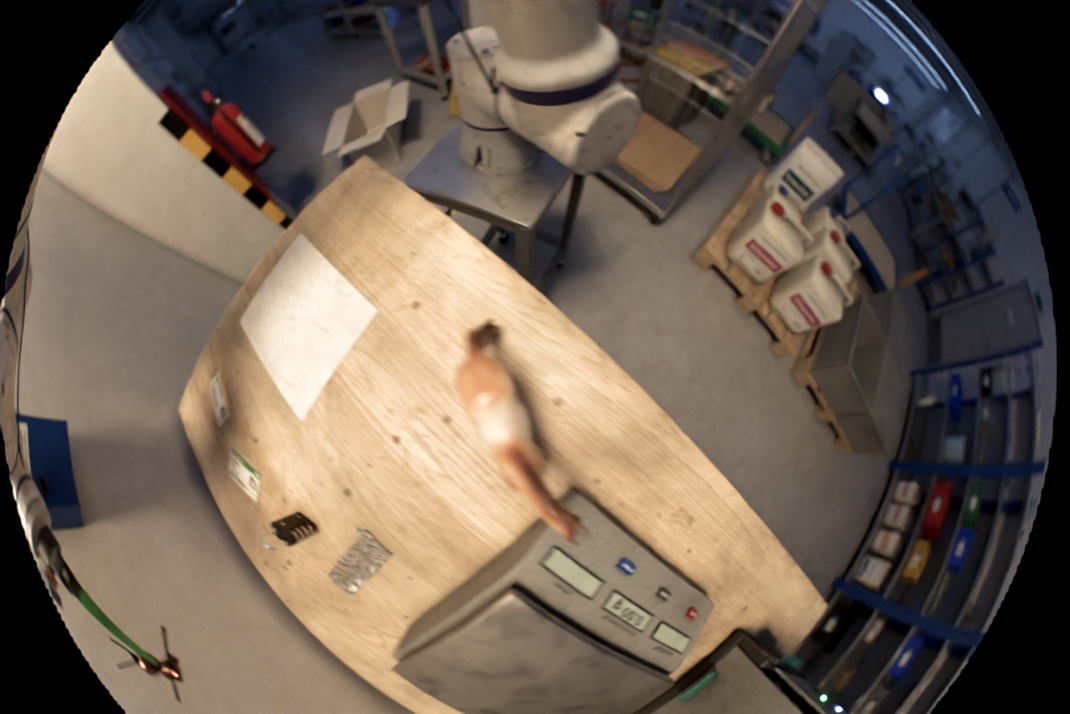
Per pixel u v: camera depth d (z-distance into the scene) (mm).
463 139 490
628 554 289
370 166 420
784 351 1212
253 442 349
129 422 207
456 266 386
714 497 341
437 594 322
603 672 208
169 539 185
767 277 1103
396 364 367
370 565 326
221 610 190
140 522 142
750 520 334
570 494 313
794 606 299
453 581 326
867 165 1566
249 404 358
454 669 208
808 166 904
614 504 343
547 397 362
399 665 209
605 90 237
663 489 345
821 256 933
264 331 375
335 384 363
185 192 467
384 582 323
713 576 322
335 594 315
